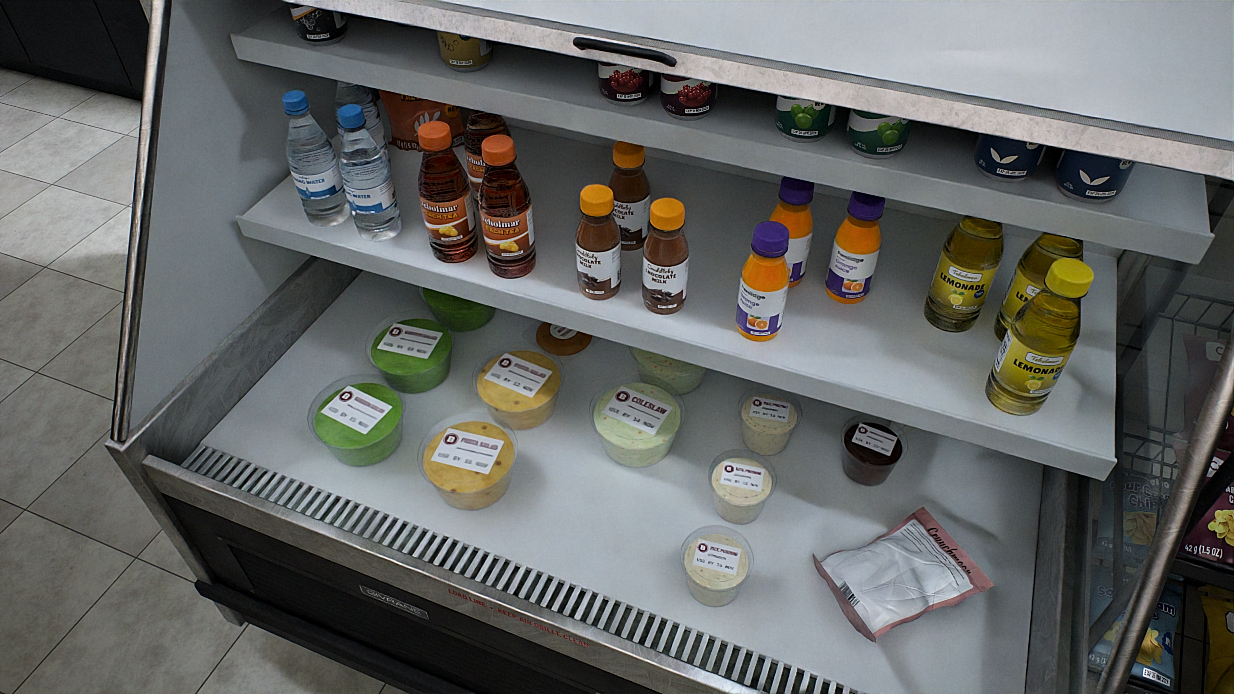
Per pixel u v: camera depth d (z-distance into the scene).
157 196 1.132
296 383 1.390
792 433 1.305
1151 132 0.752
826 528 1.187
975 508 1.207
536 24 0.918
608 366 1.408
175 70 1.106
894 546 1.107
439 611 1.142
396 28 1.167
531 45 0.920
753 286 1.003
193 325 1.253
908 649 1.064
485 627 1.117
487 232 1.103
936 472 1.251
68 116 2.954
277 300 1.387
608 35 0.895
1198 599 1.647
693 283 1.141
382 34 1.154
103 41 2.779
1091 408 0.981
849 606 1.067
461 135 1.368
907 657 1.057
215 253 1.255
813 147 0.949
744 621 1.093
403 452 1.289
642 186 1.124
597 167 1.334
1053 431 0.958
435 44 1.132
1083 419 0.970
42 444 1.947
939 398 0.994
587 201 1.020
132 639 1.617
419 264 1.175
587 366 1.408
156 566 1.725
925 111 0.805
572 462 1.272
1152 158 0.752
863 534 1.180
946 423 0.979
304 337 1.464
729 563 1.075
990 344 1.055
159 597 1.677
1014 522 1.190
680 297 1.083
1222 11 0.717
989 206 0.891
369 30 1.163
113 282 2.338
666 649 1.080
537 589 1.128
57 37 2.856
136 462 1.201
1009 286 1.021
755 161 0.964
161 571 1.717
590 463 1.270
